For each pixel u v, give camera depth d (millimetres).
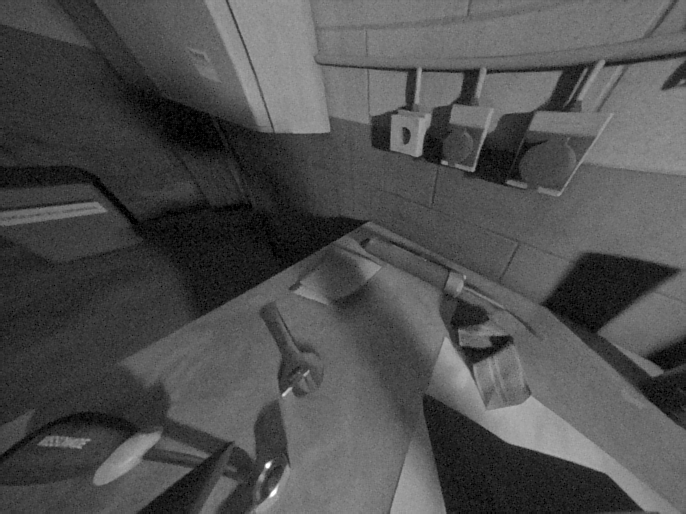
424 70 428
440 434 80
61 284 1377
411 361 356
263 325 388
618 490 61
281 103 526
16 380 1031
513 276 508
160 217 1947
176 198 1969
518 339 413
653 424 347
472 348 373
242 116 523
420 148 461
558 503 55
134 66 1544
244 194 2163
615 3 284
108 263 1507
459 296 486
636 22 281
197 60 515
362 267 493
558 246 421
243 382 321
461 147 379
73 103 1548
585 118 301
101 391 322
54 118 1530
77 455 262
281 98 523
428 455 275
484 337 377
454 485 70
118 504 256
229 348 356
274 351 353
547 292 476
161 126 1676
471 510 61
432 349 376
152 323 1183
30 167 1497
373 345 371
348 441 278
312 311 416
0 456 266
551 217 406
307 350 357
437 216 564
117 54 1500
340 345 366
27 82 1463
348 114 595
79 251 1516
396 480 260
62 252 1482
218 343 362
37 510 261
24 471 260
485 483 56
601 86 309
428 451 278
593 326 454
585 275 418
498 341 382
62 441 268
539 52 327
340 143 667
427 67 404
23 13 1423
